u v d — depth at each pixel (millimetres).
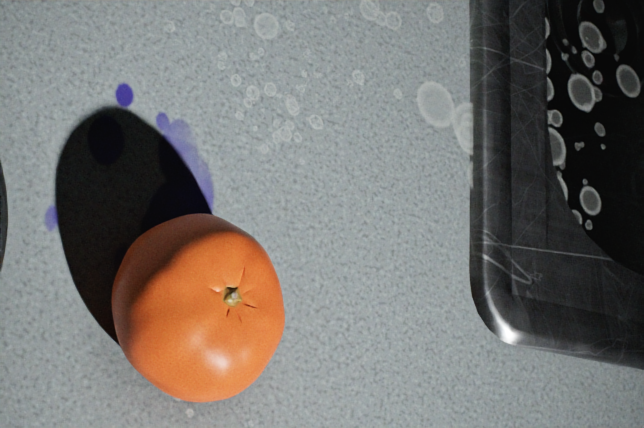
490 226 493
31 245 397
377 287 463
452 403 470
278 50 463
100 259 408
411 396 461
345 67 477
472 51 512
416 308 471
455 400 471
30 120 406
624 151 802
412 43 497
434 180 488
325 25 476
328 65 473
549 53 784
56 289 398
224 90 447
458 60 508
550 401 495
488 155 500
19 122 403
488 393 480
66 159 409
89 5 426
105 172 416
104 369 401
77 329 399
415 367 465
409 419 458
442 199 488
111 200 415
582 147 782
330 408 442
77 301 401
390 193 476
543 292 502
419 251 477
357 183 469
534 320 494
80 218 408
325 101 469
